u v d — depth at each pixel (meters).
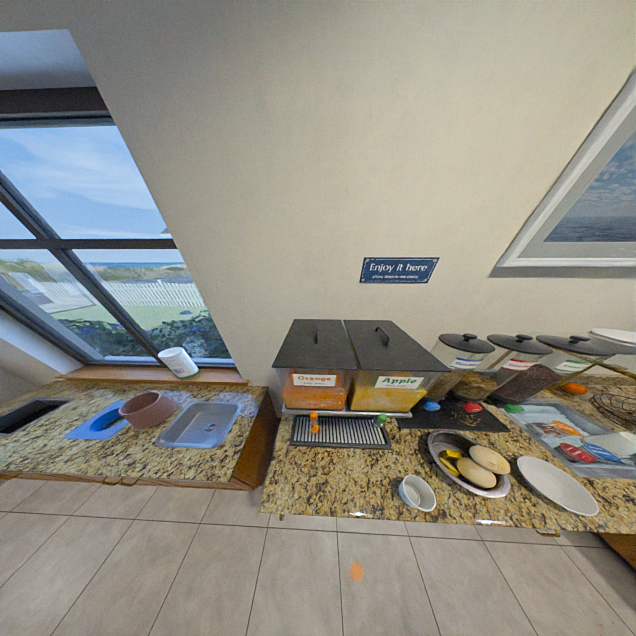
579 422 0.726
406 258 0.536
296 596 0.707
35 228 0.614
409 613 0.673
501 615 0.670
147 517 0.925
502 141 0.370
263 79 0.329
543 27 0.285
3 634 0.634
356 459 0.567
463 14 0.280
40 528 0.886
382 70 0.318
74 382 1.128
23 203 0.585
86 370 1.146
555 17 0.279
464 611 0.677
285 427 0.676
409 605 0.689
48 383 1.118
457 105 0.341
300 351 0.408
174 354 0.938
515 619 0.662
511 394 0.563
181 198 0.459
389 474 0.527
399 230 0.489
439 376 0.534
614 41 0.290
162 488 1.043
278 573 0.759
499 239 0.494
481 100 0.335
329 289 0.622
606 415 0.732
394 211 0.460
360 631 0.640
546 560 0.794
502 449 0.598
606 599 0.702
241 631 0.640
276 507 0.455
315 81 0.328
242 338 0.812
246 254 0.551
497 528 0.889
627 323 0.670
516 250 0.486
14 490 1.033
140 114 0.364
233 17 0.289
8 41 0.319
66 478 0.893
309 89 0.335
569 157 0.382
